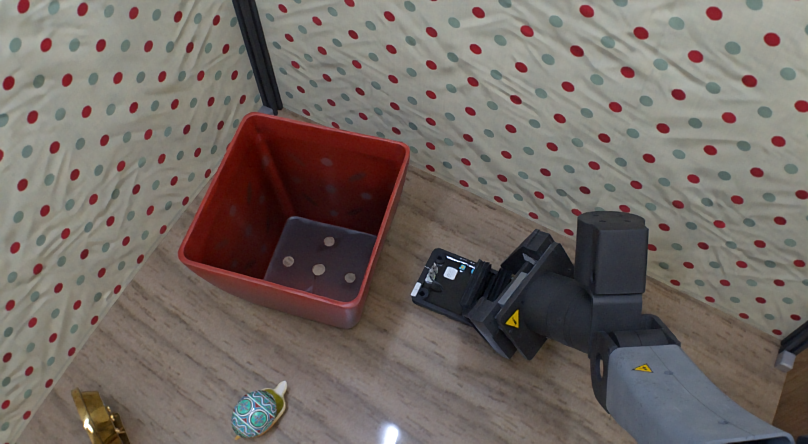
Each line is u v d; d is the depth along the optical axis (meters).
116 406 0.720
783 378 0.717
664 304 0.772
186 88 0.744
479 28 0.610
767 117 0.506
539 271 0.639
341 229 0.828
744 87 0.496
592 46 0.554
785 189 0.555
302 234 0.826
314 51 0.781
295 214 0.836
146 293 0.792
